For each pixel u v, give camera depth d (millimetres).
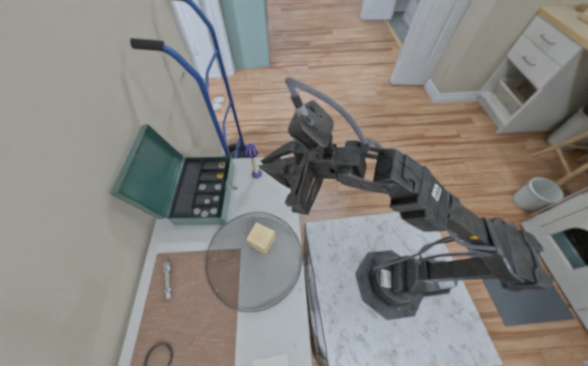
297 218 815
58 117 515
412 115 2108
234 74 2498
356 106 2190
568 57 1437
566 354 1175
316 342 1113
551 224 1344
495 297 1313
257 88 2369
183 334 640
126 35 764
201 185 851
